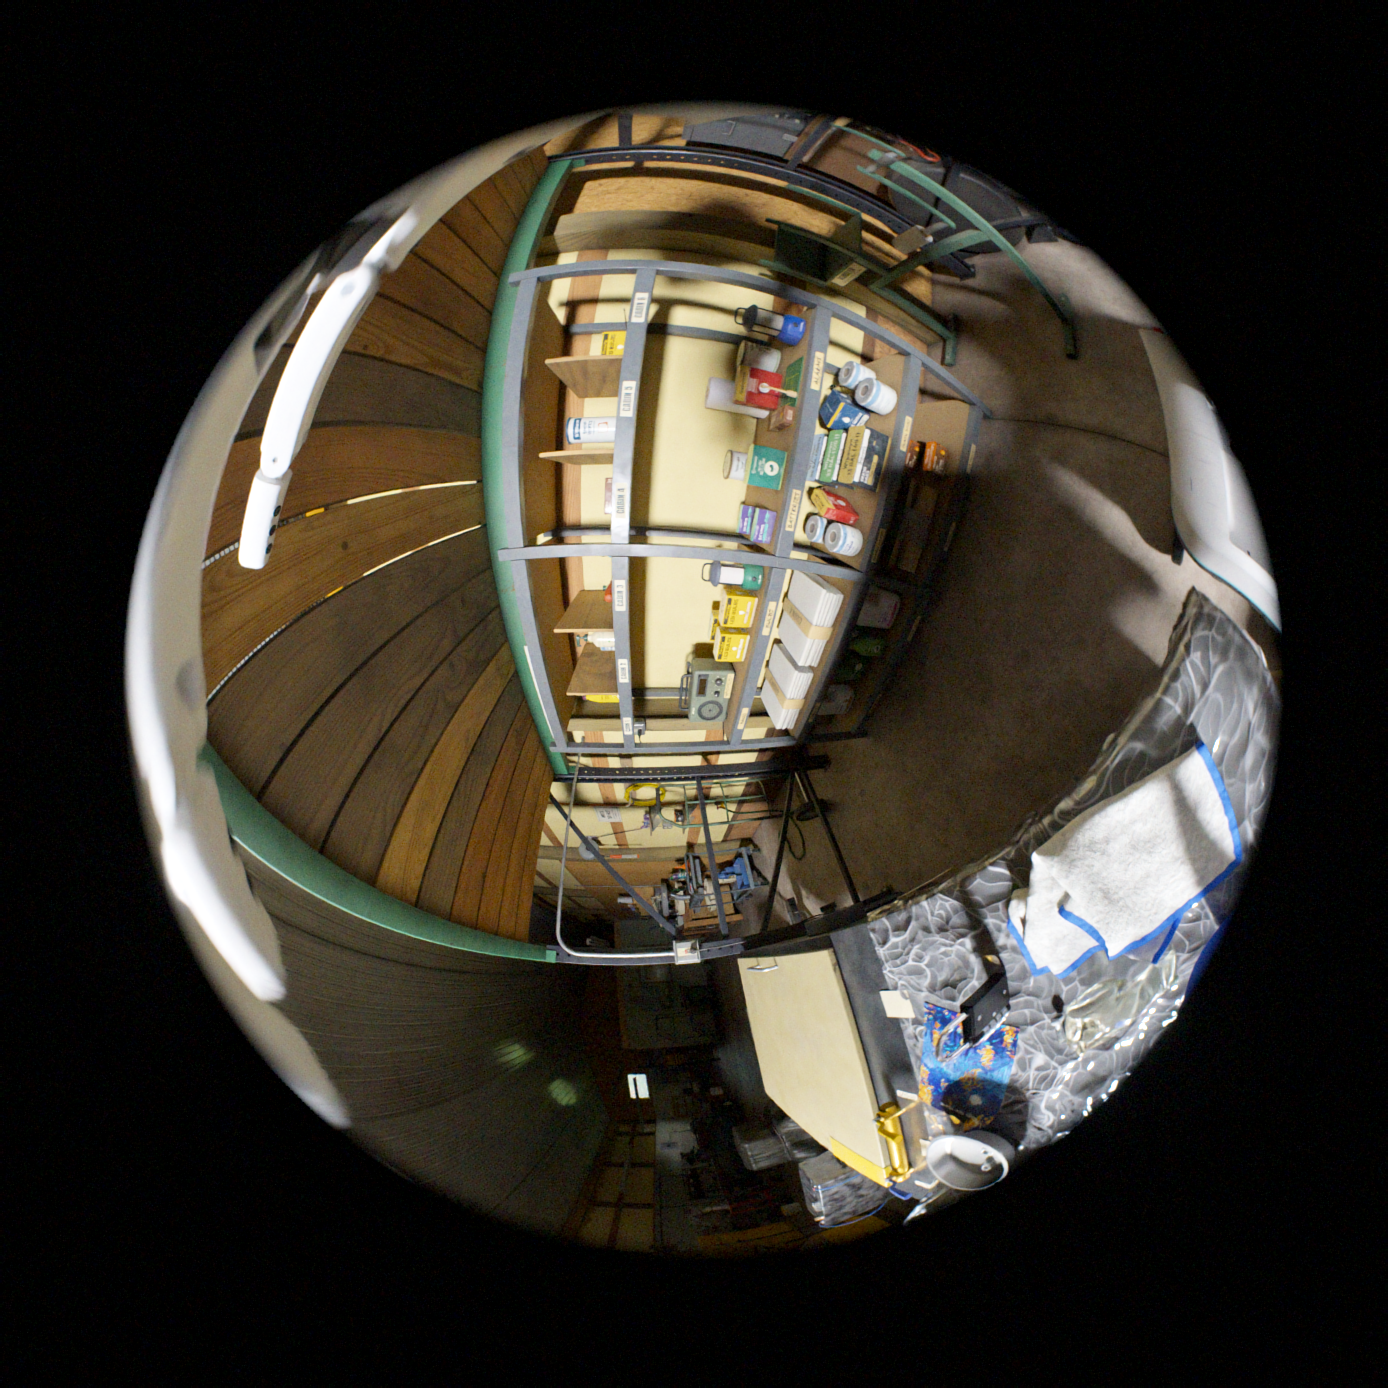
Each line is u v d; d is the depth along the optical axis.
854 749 1.621
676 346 0.647
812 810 1.825
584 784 2.148
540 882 3.982
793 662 1.316
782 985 0.476
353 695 0.295
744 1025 2.768
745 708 1.210
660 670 1.581
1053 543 0.443
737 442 0.935
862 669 1.381
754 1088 1.773
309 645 0.189
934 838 0.948
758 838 3.122
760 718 1.732
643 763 2.065
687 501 1.071
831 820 1.785
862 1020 0.230
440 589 0.558
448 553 0.565
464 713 0.703
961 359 0.448
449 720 0.633
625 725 1.170
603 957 0.870
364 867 0.238
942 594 0.980
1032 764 0.567
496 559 0.808
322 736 0.213
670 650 1.512
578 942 6.977
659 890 3.977
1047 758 0.512
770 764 1.823
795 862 2.212
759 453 0.679
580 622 0.961
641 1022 4.097
